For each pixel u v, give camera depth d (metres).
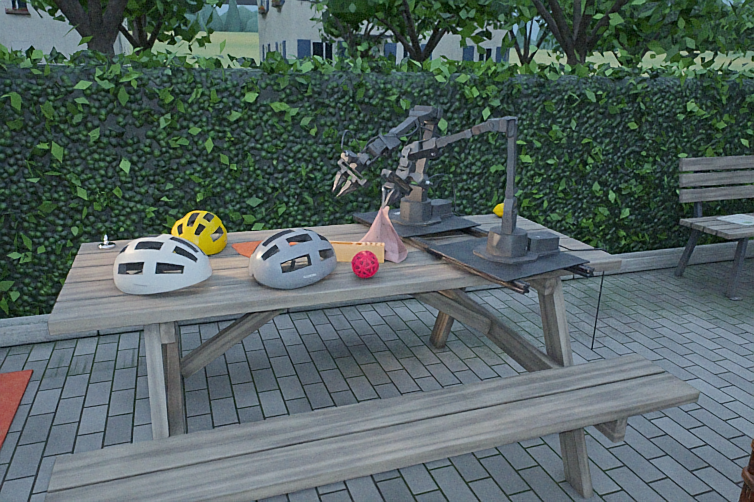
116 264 1.625
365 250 1.904
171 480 1.326
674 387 1.767
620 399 1.696
